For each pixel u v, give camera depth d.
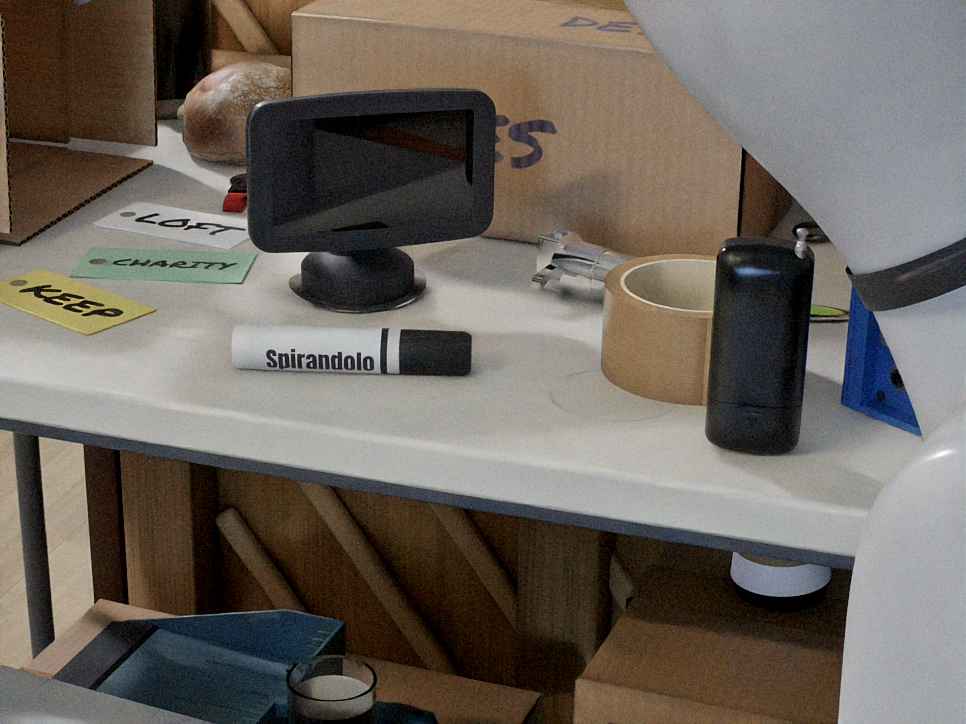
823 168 0.559
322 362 1.064
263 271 1.215
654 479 0.966
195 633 1.673
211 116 1.397
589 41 1.212
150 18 1.377
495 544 1.800
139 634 1.669
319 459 1.016
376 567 1.828
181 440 1.038
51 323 1.129
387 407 1.033
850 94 0.536
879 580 0.544
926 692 0.544
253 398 1.040
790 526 0.951
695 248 1.232
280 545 1.870
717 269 0.958
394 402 1.040
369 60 1.263
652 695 1.188
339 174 1.114
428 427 1.012
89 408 1.048
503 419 1.023
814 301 1.192
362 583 1.858
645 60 1.200
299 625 1.633
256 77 1.409
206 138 1.402
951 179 0.554
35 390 1.055
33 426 1.101
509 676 1.847
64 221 1.295
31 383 1.055
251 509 1.865
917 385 0.601
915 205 0.560
